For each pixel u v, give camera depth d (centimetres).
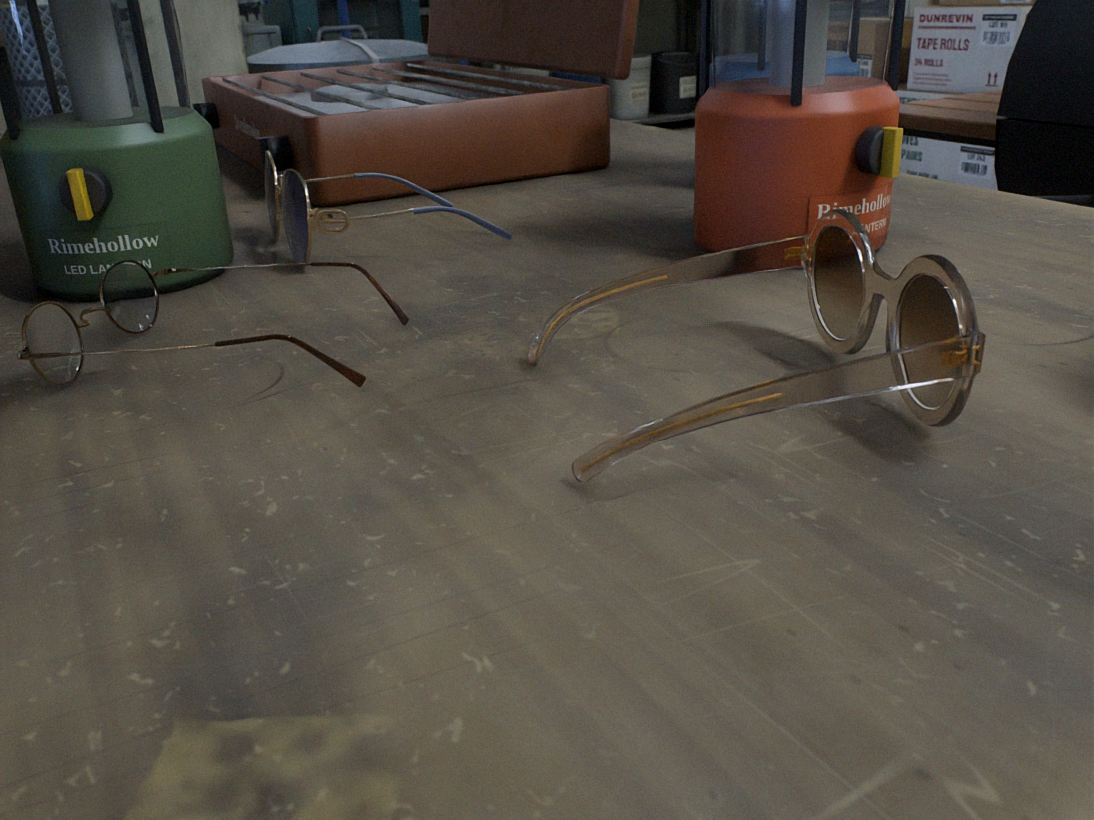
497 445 37.4
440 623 27.3
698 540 30.6
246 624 27.6
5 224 78.1
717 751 22.4
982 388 40.3
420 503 33.6
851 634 26.0
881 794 21.0
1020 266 55.5
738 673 24.8
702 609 27.3
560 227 69.2
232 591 29.2
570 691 24.4
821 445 36.2
